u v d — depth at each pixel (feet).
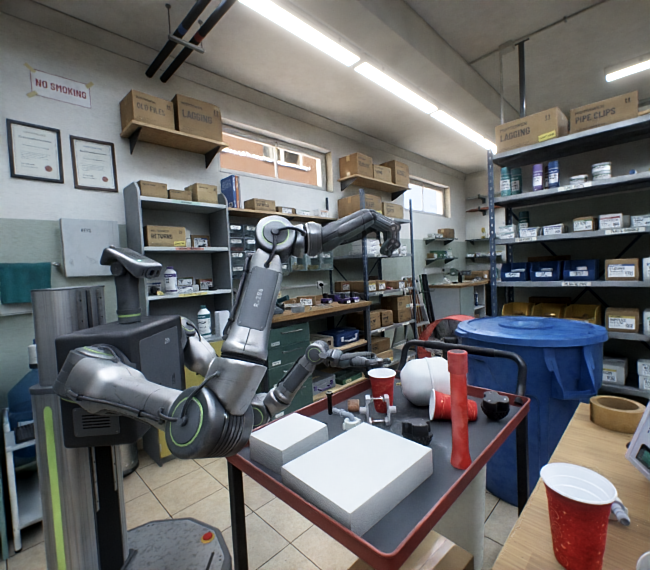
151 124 7.199
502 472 5.520
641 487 1.882
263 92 10.024
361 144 13.759
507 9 7.194
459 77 8.638
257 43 7.863
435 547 3.373
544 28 7.791
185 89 8.661
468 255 20.610
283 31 7.513
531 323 6.129
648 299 6.773
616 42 8.505
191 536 4.072
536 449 5.176
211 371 1.753
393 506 1.900
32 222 6.541
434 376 3.085
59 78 6.837
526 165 8.122
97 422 2.804
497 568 1.433
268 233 1.923
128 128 7.194
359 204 11.329
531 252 8.173
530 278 7.134
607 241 7.159
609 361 6.599
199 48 7.032
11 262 6.327
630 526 1.618
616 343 7.169
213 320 9.083
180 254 8.465
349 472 1.984
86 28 7.032
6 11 6.267
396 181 13.887
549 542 1.550
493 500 5.608
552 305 7.546
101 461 3.377
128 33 7.332
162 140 7.917
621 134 6.365
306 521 5.352
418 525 1.637
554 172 6.800
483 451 2.244
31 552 5.013
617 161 6.960
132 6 6.610
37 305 2.989
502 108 8.529
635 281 5.929
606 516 1.327
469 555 3.264
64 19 6.767
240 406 1.713
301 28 7.118
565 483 1.533
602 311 7.298
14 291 6.149
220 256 8.693
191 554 3.809
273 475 2.263
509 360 5.218
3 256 6.251
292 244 1.965
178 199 7.775
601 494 1.431
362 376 10.982
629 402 2.629
